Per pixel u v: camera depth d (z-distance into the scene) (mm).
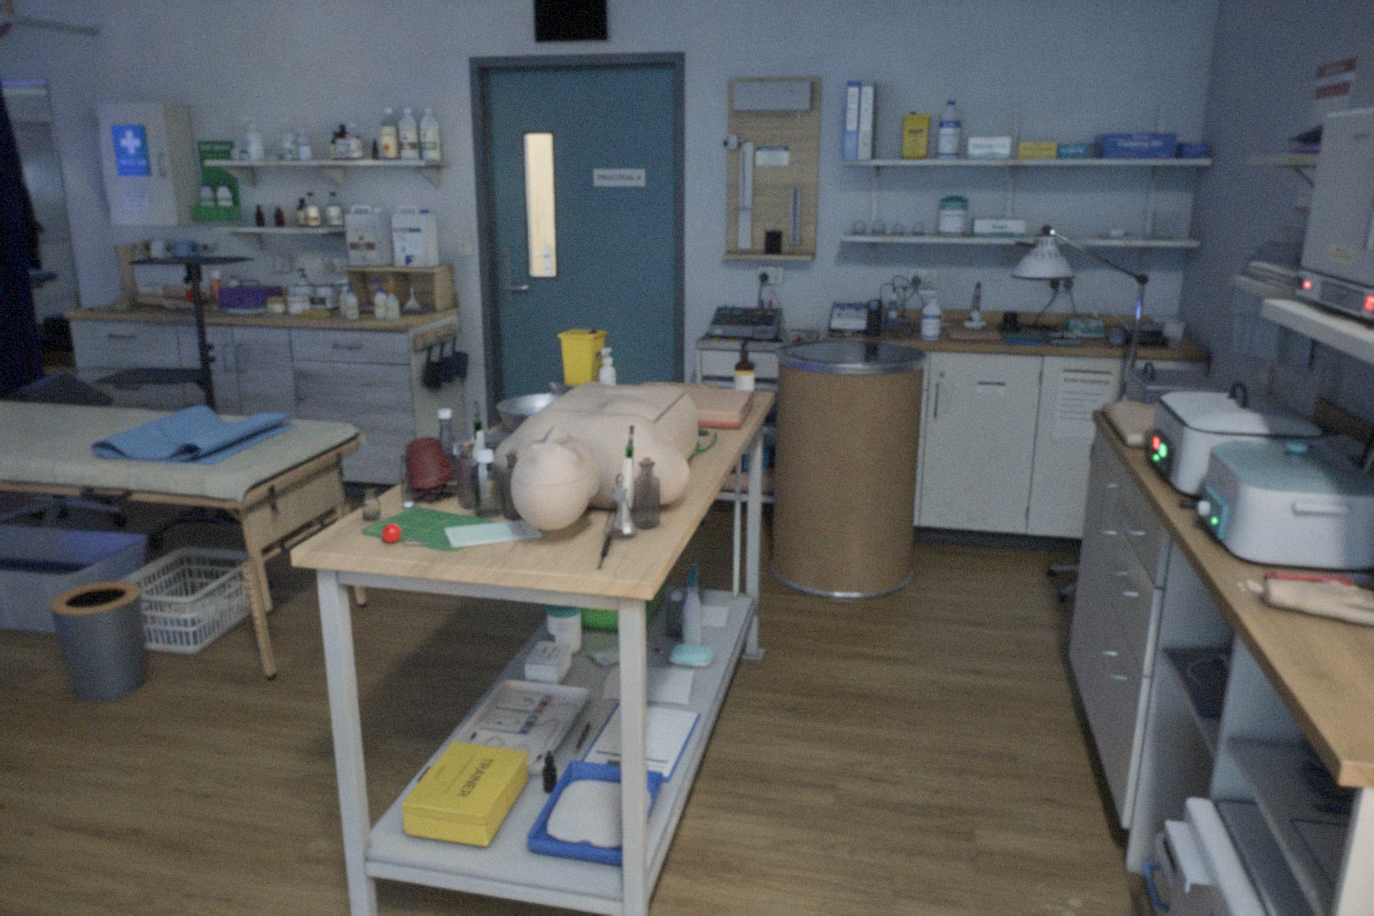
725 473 2451
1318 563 1817
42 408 3937
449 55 4937
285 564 4274
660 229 5018
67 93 5449
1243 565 1854
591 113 4944
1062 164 4207
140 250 5433
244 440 3454
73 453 3319
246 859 2455
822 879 2386
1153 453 2426
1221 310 3883
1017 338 4264
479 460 2087
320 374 4905
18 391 4337
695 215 4877
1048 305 4518
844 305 4554
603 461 2065
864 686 3271
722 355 4495
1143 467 2457
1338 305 1858
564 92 4946
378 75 5042
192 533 4636
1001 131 4482
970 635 3626
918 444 3964
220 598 3577
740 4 4583
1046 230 3698
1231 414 2208
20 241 4885
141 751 2908
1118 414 2816
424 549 1932
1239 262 3703
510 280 5255
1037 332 4453
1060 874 2402
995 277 4648
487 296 5215
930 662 3429
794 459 3911
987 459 4285
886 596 3955
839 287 4815
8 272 4825
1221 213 3960
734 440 2700
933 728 3026
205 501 3132
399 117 5075
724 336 4645
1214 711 1971
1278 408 2268
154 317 4997
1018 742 2953
